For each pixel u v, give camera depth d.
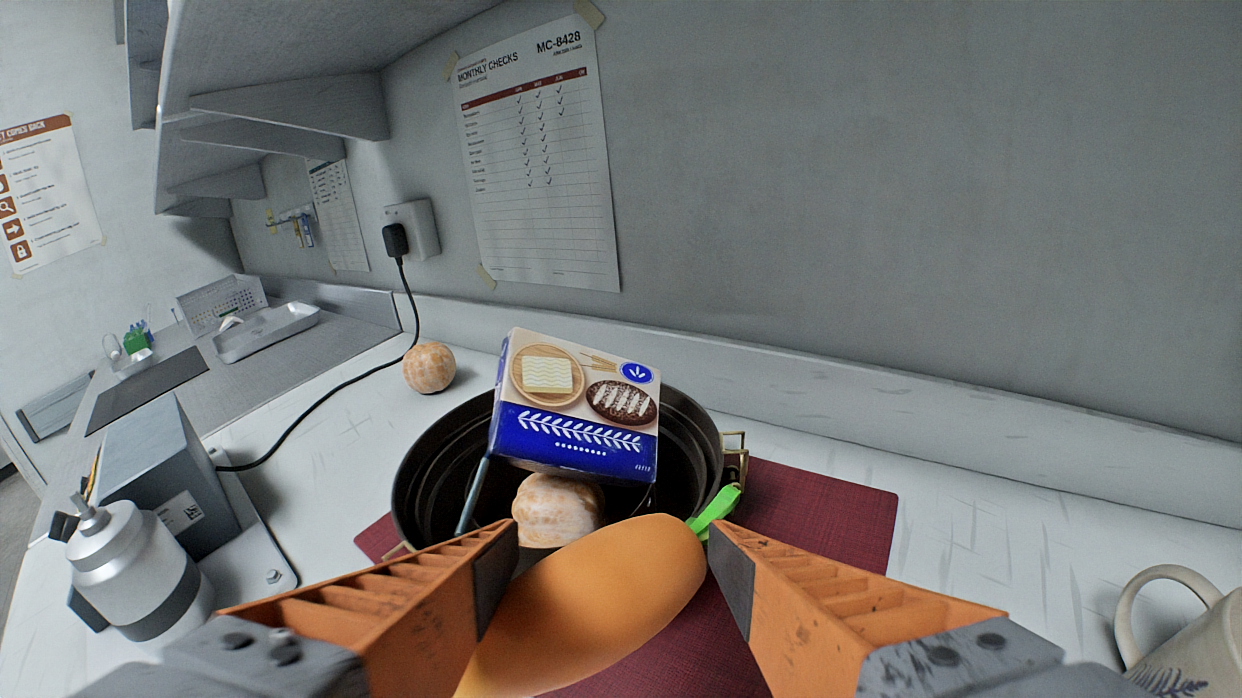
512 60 0.392
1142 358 0.199
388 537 0.312
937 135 0.237
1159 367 0.191
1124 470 0.217
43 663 0.154
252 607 0.051
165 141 0.421
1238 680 0.056
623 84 0.348
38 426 0.838
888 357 0.328
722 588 0.121
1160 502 0.201
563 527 0.250
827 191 0.301
